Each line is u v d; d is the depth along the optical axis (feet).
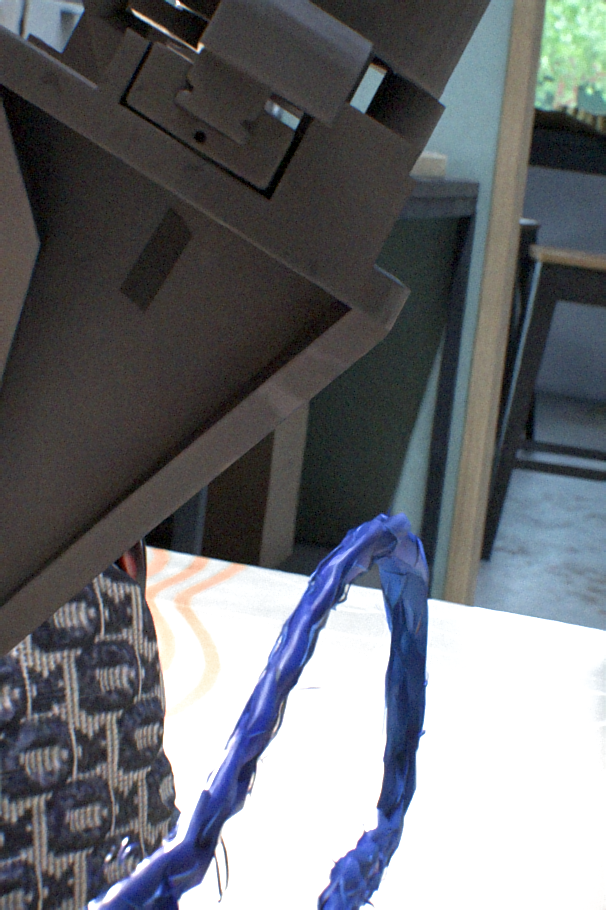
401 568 0.927
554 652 2.702
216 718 2.208
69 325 1.039
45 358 1.043
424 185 11.257
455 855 1.888
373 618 2.751
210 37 0.883
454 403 12.967
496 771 2.158
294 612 0.830
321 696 2.348
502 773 2.154
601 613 16.906
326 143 0.941
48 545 1.062
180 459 1.017
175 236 1.027
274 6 0.887
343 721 2.262
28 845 1.165
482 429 12.919
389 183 0.944
